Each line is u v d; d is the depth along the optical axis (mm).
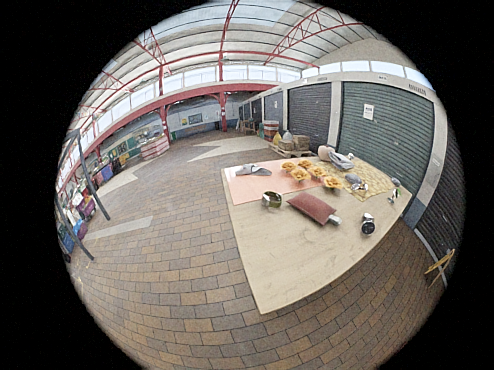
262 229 353
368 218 320
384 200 434
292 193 489
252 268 262
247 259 280
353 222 351
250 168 619
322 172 543
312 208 368
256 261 276
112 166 3930
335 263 252
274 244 313
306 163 623
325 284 216
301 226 356
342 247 285
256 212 409
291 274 246
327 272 238
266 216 394
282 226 360
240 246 309
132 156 7389
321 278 229
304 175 536
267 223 371
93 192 884
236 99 9908
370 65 2572
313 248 295
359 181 512
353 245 284
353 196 465
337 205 423
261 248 304
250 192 495
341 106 1887
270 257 283
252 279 240
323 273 238
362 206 411
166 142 5800
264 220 381
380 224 326
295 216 390
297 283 227
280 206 430
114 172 3912
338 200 446
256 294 213
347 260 252
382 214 364
